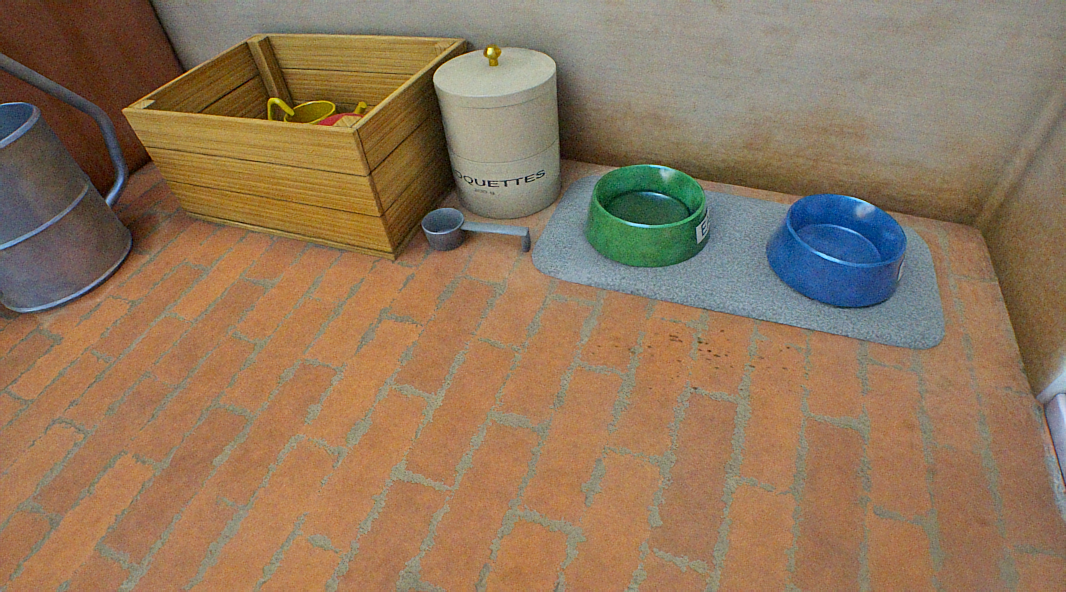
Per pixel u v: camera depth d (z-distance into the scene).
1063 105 0.460
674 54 0.577
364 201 0.550
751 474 0.404
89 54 0.692
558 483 0.411
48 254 0.552
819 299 0.511
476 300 0.556
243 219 0.656
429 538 0.385
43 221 0.536
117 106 0.749
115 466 0.437
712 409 0.448
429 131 0.611
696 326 0.514
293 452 0.441
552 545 0.377
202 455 0.442
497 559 0.372
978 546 0.348
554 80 0.562
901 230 0.510
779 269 0.537
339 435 0.452
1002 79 0.474
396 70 0.696
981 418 0.419
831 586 0.341
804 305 0.515
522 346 0.510
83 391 0.498
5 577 0.368
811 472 0.401
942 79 0.495
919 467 0.395
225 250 0.643
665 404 0.455
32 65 0.629
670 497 0.397
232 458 0.439
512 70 0.555
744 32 0.534
